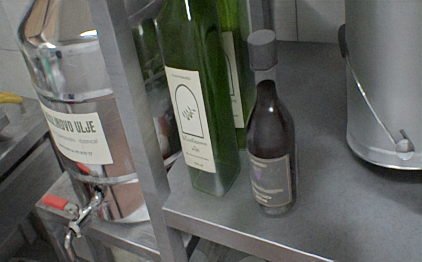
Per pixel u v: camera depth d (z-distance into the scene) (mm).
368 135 529
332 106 681
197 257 1193
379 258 463
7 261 1954
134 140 546
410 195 517
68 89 695
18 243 1997
